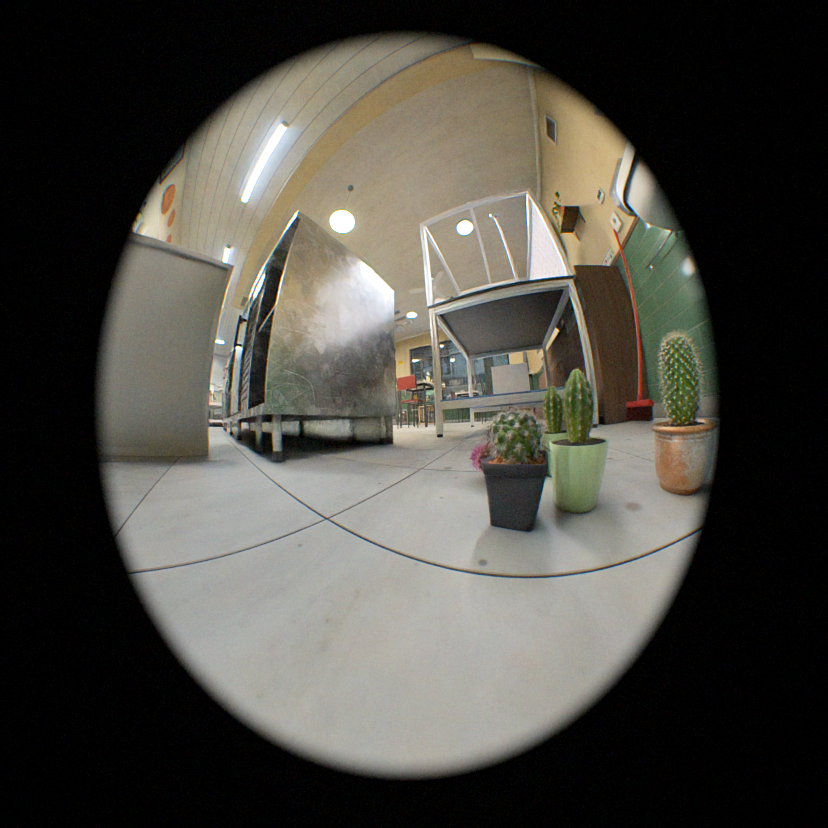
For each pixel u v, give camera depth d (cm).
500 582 9.4
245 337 77.1
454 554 13.9
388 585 10.7
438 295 399.9
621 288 57.0
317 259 60.7
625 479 13.7
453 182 157.6
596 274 69.3
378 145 107.6
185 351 33.7
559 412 27.2
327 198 166.9
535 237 121.2
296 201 153.6
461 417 562.6
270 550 11.9
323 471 44.1
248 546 11.2
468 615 7.4
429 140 102.8
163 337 23.0
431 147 111.7
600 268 66.2
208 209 78.0
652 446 16.6
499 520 16.7
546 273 125.9
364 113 59.8
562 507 15.5
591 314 76.1
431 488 32.1
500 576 10.1
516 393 101.9
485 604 7.9
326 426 140.4
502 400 107.7
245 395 65.3
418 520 21.0
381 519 21.5
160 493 8.9
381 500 27.6
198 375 40.2
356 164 128.0
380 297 102.3
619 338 63.5
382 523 20.5
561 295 96.3
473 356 246.7
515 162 104.2
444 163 131.6
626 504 9.3
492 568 11.1
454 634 6.3
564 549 9.7
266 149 61.4
